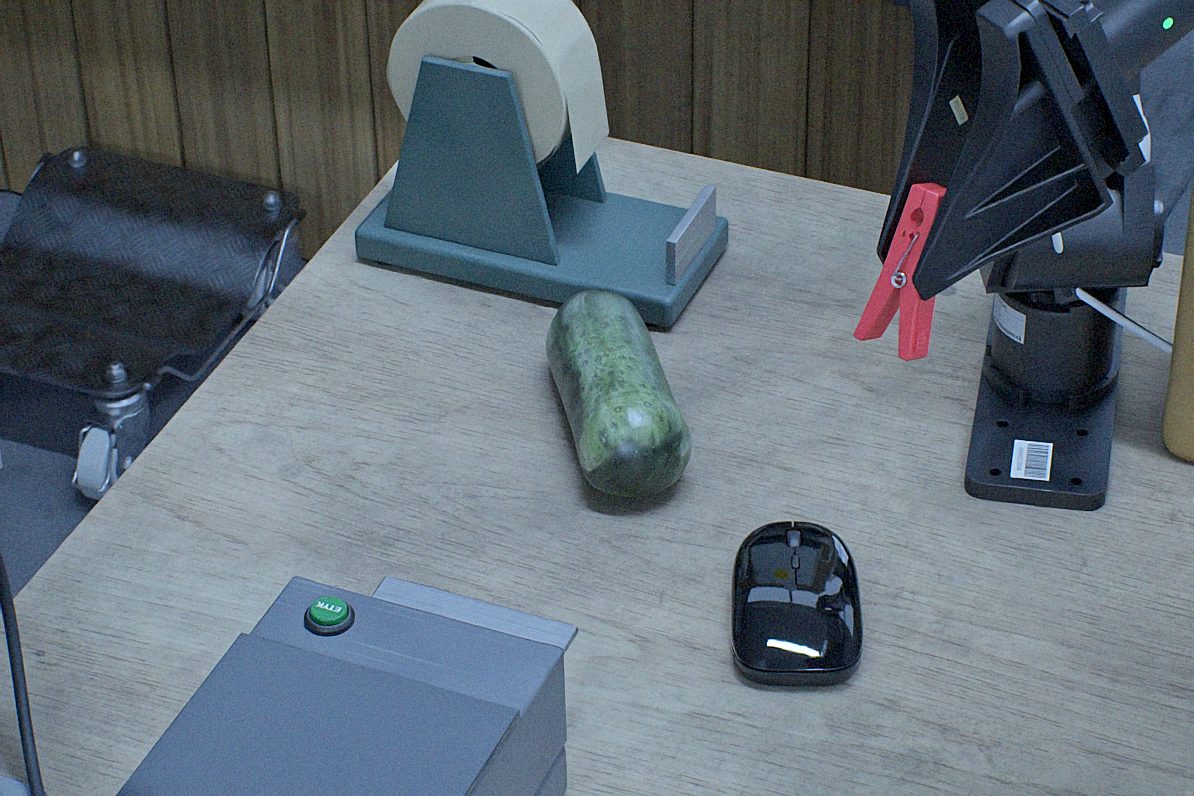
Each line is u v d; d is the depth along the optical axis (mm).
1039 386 1468
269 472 1458
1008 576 1384
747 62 2743
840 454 1462
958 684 1324
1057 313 1440
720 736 1299
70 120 3134
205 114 3052
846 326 1551
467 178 1552
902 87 2691
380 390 1512
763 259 1603
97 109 3109
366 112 2963
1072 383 1466
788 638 1322
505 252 1571
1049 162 1088
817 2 2674
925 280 1098
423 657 1218
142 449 2783
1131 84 1375
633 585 1383
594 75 1542
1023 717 1306
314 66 2956
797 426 1481
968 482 1431
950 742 1293
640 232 1587
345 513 1430
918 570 1389
